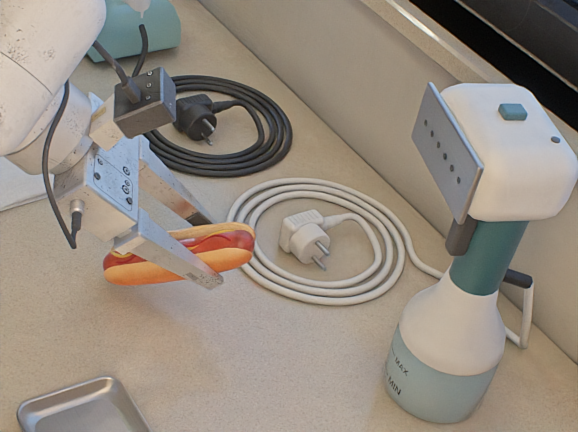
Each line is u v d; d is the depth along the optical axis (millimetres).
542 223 1006
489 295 860
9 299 950
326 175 1170
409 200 1162
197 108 1162
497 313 890
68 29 688
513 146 736
